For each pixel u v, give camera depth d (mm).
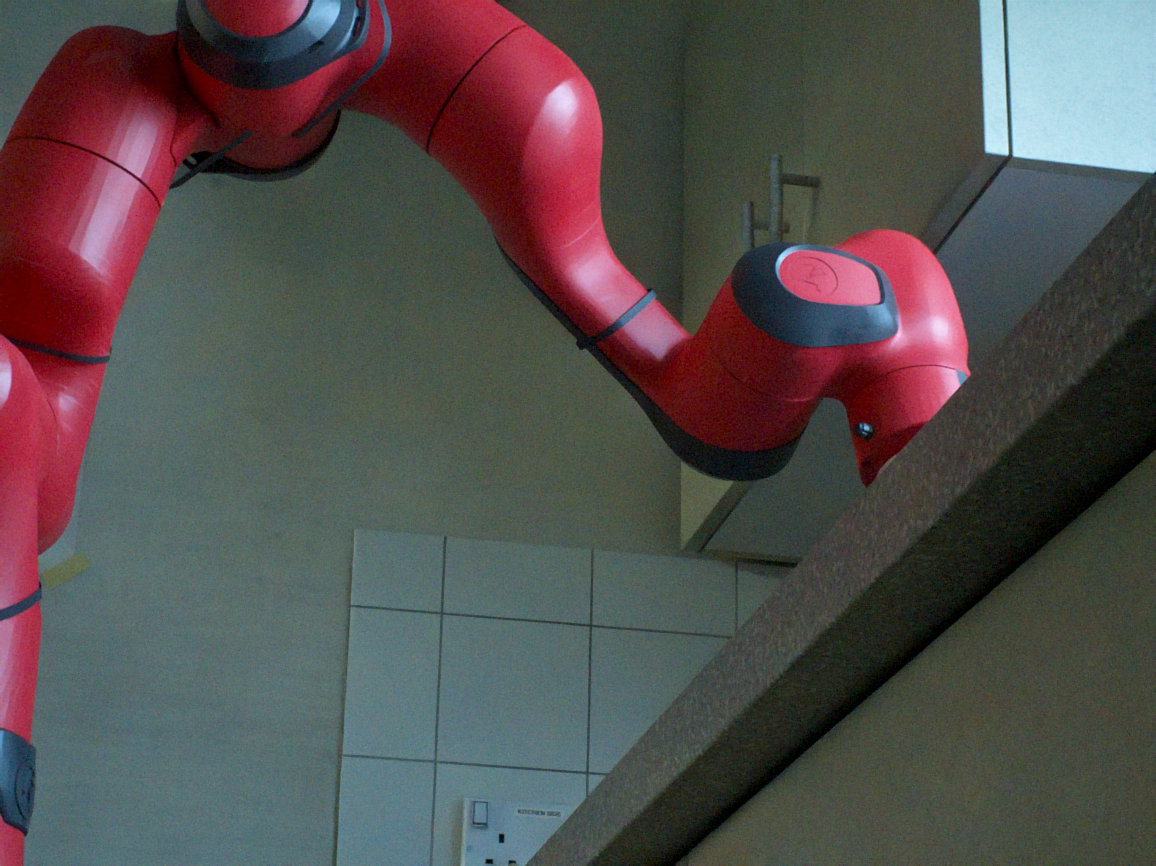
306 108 1763
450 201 2799
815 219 2296
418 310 2747
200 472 2638
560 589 2663
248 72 1703
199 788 2528
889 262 1779
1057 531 923
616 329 1810
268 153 1809
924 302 1759
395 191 2790
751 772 1249
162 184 1749
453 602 2636
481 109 1746
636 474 2732
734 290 1723
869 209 2137
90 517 2599
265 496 2643
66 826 2490
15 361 1605
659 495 2729
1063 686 893
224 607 2595
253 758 2548
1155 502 832
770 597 1122
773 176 2286
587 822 1457
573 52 2892
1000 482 880
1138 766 825
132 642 2564
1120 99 1905
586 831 1458
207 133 1780
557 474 2715
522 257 1809
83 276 1693
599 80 2886
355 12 1735
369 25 1758
